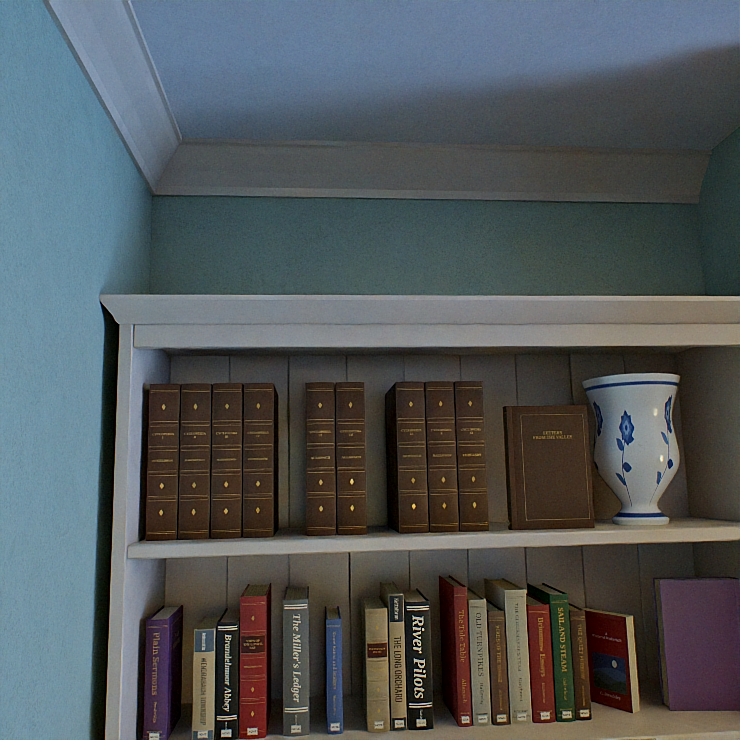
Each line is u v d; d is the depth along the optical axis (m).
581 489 1.205
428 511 1.191
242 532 1.166
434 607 1.373
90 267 1.048
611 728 1.131
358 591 1.364
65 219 0.942
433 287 1.485
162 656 1.125
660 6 1.043
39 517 0.845
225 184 1.462
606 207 1.549
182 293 1.434
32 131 0.832
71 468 0.958
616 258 1.533
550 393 1.460
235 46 1.117
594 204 1.548
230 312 1.118
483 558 1.396
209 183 1.459
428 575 1.381
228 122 1.353
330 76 1.206
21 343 0.796
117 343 1.191
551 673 1.177
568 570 1.408
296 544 1.088
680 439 1.471
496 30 1.091
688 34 1.111
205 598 1.337
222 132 1.392
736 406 1.288
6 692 0.750
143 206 1.384
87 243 1.034
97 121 1.088
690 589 1.234
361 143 1.441
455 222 1.512
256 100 1.277
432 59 1.163
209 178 1.454
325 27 1.075
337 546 1.093
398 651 1.156
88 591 1.027
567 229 1.533
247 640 1.140
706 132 1.434
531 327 1.175
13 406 0.773
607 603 1.405
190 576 1.340
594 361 1.480
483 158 1.478
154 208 1.456
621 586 1.412
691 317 1.194
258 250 1.462
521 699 1.163
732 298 1.185
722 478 1.333
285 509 1.375
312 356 1.427
